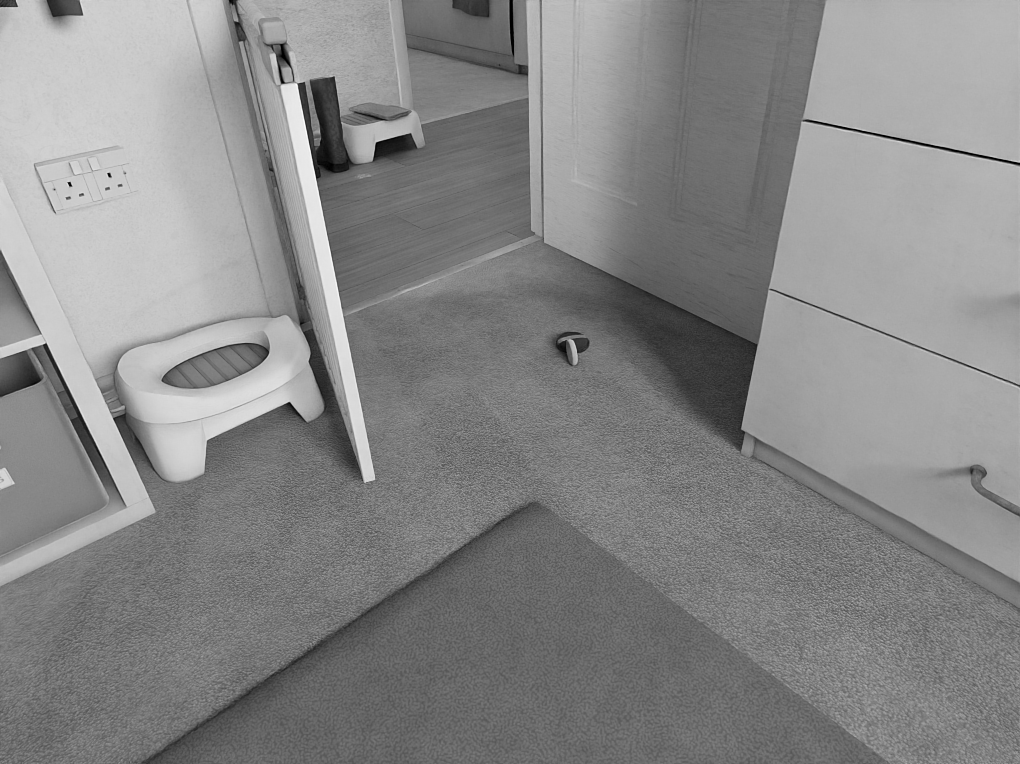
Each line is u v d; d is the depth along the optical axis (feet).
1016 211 2.696
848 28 2.901
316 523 4.077
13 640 3.508
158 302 4.884
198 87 4.467
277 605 3.619
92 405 3.690
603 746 2.936
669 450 4.475
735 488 4.178
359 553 3.881
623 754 2.905
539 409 4.873
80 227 4.380
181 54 4.328
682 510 4.050
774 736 2.943
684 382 5.066
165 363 4.552
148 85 4.286
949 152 2.795
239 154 4.758
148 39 4.184
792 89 4.395
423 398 5.029
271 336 4.641
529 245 7.066
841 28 2.922
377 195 8.376
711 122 4.969
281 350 4.566
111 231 4.502
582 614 3.466
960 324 3.021
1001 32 2.515
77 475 3.869
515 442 4.597
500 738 2.980
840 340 3.496
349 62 9.549
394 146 9.928
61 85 4.011
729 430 4.613
